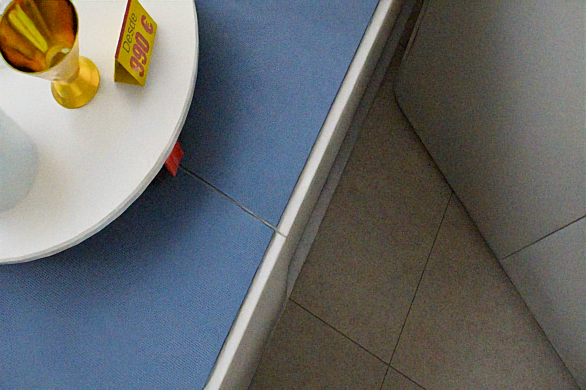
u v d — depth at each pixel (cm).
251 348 61.0
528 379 96.6
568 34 60.4
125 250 41.9
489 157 87.4
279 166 43.9
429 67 91.8
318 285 101.2
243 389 77.8
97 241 42.1
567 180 72.1
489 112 81.5
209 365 39.5
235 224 42.5
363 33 47.4
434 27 84.7
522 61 69.5
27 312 40.5
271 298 59.8
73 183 37.8
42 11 35.9
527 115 73.5
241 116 45.1
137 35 39.0
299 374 96.7
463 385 96.3
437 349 98.0
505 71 73.6
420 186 106.8
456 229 104.4
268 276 41.8
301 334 98.7
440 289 101.1
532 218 84.0
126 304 40.7
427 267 102.3
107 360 39.6
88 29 41.3
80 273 41.4
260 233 42.3
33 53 36.6
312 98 45.6
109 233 42.3
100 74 40.2
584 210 71.7
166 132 38.9
